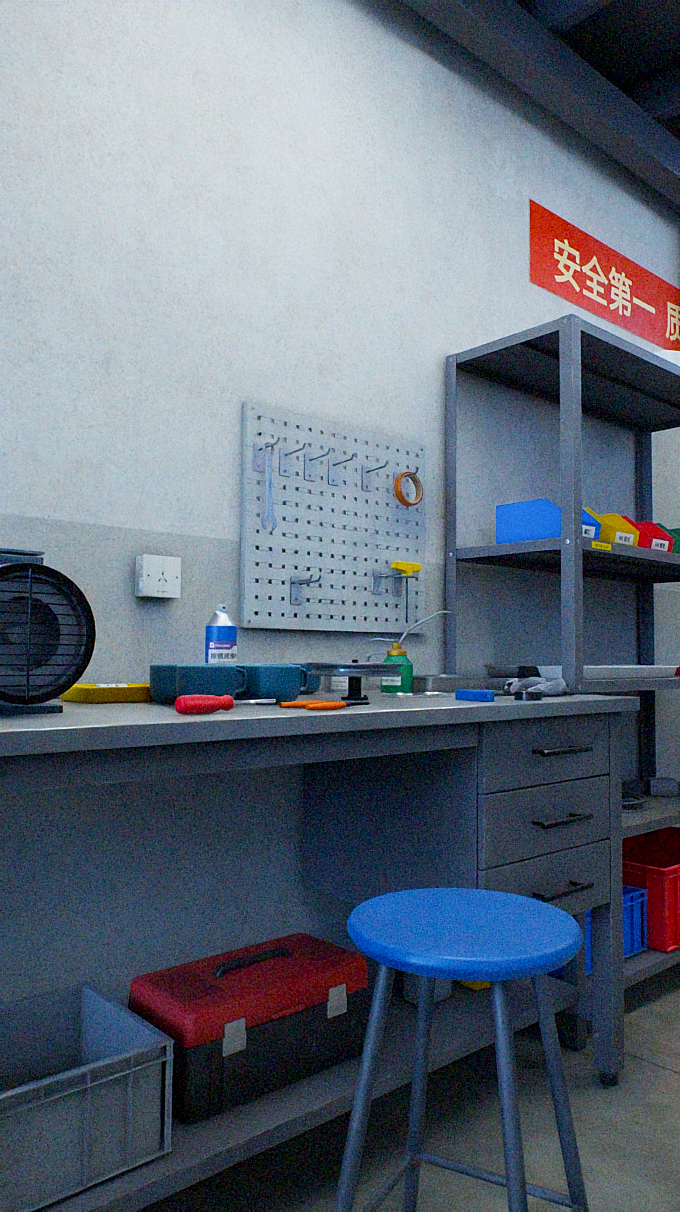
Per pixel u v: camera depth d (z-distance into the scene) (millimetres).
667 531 2611
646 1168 1549
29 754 1028
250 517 1934
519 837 1647
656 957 2305
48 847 1614
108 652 1712
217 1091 1369
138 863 1738
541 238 2779
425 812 1687
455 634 2351
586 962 2169
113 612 1722
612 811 1872
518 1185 932
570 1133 1109
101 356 1726
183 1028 1344
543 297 2778
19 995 1567
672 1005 2278
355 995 1570
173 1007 1375
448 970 947
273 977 1489
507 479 2612
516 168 2706
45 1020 1424
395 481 2204
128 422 1761
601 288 3015
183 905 1803
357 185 2230
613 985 1848
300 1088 1457
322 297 2133
